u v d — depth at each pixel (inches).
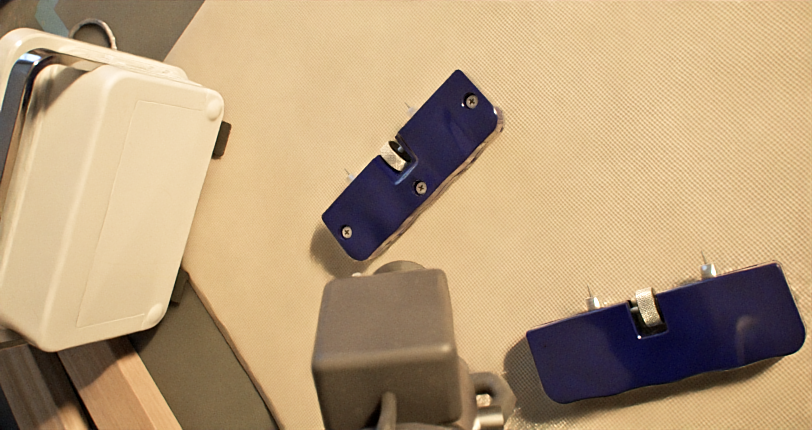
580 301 12.55
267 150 16.17
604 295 12.35
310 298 15.47
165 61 17.94
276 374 15.88
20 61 12.39
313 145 15.52
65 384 19.33
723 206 11.45
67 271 13.91
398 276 6.82
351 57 15.10
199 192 16.75
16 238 14.12
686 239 11.71
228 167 16.76
